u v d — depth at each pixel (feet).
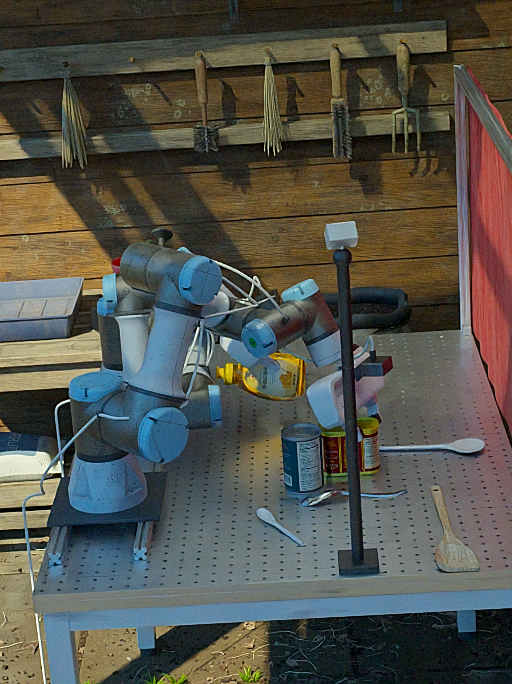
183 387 9.251
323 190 14.148
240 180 14.126
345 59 13.781
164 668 11.689
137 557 8.179
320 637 11.939
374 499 8.674
